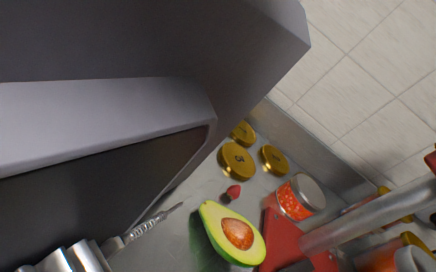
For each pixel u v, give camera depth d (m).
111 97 0.066
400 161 0.578
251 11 0.094
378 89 0.514
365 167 0.612
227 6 0.080
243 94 0.187
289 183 0.474
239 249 0.299
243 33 0.104
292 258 0.378
